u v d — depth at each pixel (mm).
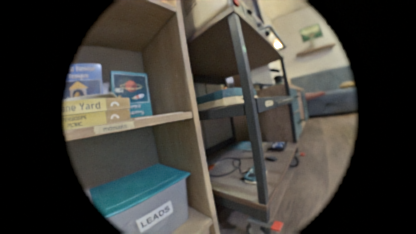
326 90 2422
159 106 494
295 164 730
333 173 555
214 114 389
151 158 536
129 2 281
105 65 441
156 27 415
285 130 806
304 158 813
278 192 551
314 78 2561
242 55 305
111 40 416
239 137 1042
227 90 421
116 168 433
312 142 1061
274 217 416
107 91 442
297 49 2857
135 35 429
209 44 451
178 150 441
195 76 770
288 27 2896
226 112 359
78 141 356
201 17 378
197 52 497
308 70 2774
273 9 2654
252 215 341
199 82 789
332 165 629
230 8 302
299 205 437
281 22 2979
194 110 369
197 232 324
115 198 273
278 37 465
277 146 674
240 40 304
